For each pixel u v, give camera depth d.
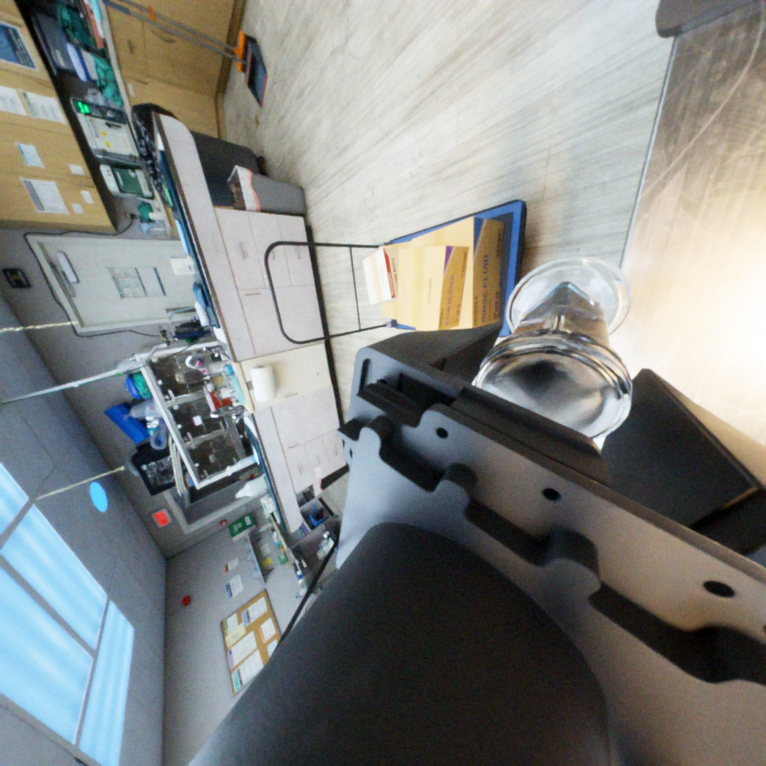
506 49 0.849
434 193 1.200
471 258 0.792
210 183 2.178
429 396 0.063
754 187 0.137
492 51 0.878
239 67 2.067
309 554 4.040
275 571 3.893
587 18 0.699
